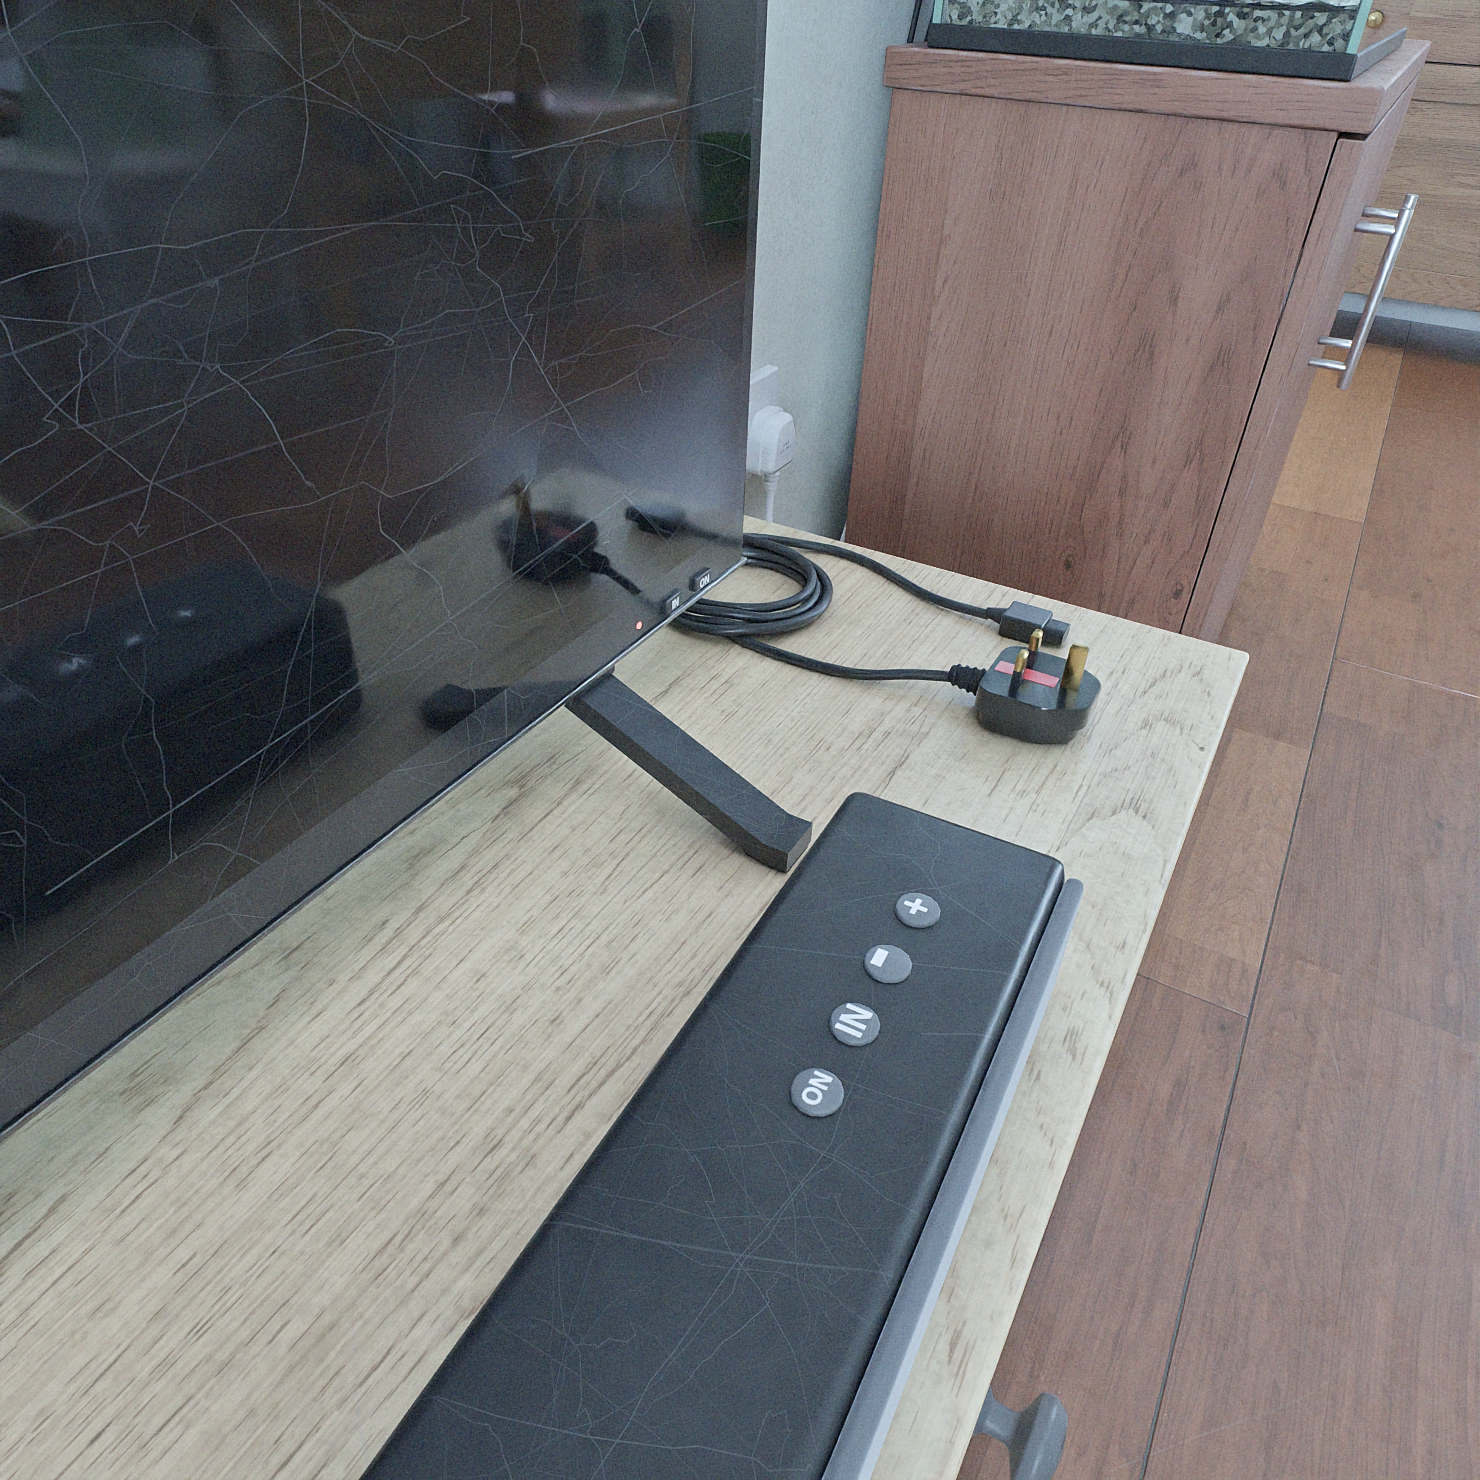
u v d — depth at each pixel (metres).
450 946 0.398
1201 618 0.959
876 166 0.987
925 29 0.985
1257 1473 0.701
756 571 0.647
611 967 0.393
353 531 0.305
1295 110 0.747
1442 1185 0.874
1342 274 1.173
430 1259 0.304
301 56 0.246
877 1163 0.264
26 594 0.230
